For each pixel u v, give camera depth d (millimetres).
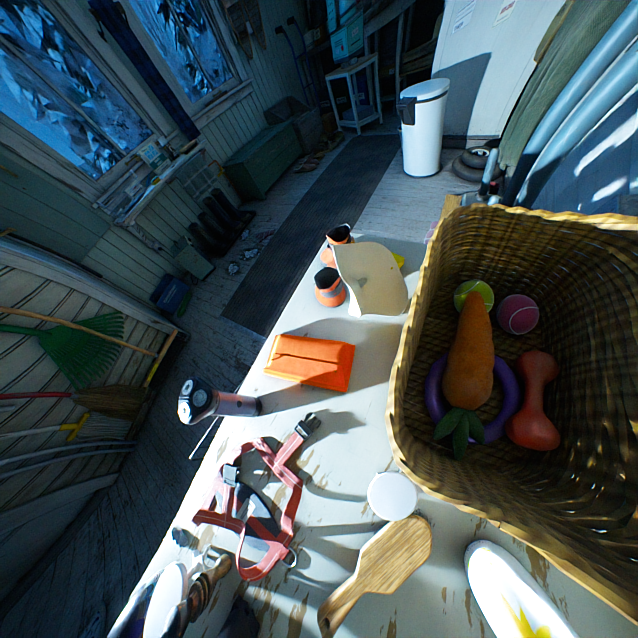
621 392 158
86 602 900
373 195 1531
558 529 126
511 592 167
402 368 193
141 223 1415
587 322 201
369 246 375
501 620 164
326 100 2308
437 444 275
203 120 1462
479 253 302
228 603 259
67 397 881
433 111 1024
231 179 1937
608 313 185
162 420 1260
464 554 209
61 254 957
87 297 865
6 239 882
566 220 196
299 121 1925
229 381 1216
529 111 685
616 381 162
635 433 146
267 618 239
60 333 785
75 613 898
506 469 226
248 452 366
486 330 247
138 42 1023
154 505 1001
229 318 1437
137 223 1389
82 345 873
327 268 378
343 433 333
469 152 1208
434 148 1243
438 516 237
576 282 220
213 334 1430
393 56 1893
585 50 573
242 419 400
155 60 1124
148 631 233
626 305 173
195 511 340
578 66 591
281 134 1864
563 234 206
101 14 945
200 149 1352
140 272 1540
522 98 727
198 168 1307
